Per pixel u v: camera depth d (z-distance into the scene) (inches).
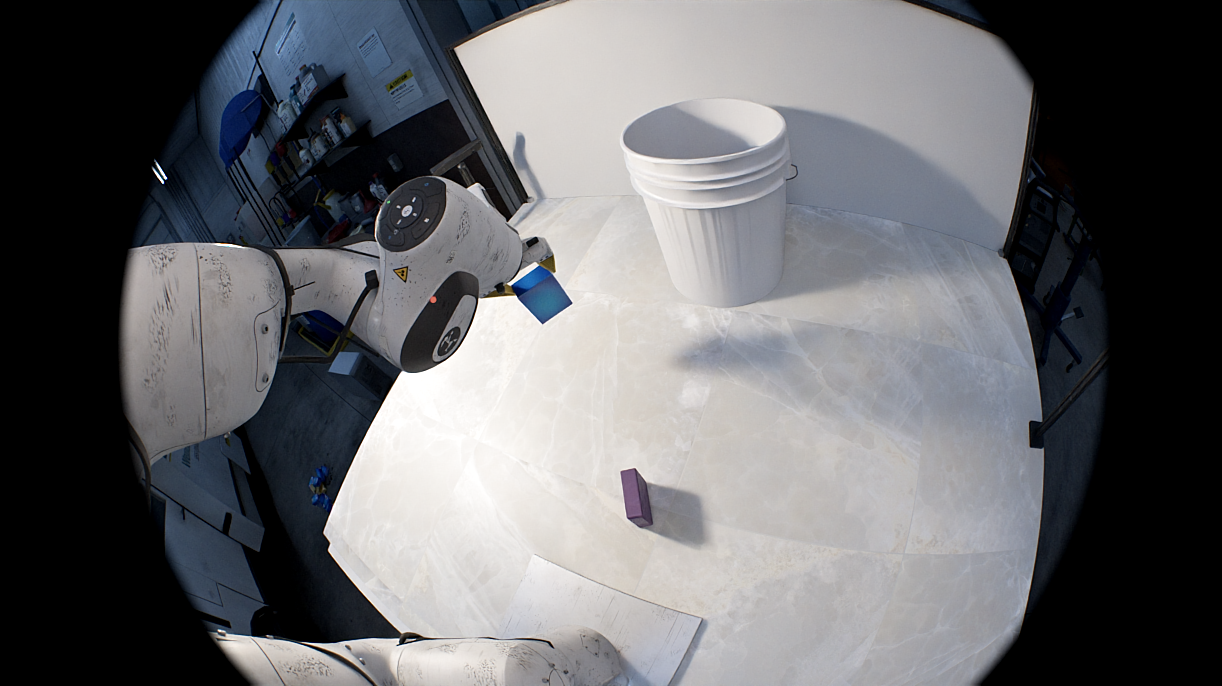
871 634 13.74
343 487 32.08
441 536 26.41
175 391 2.55
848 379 24.66
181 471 31.25
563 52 31.06
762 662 15.53
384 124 60.83
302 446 91.83
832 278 30.08
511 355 35.49
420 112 55.75
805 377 25.94
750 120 26.22
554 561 23.37
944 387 21.10
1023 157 13.57
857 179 30.53
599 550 23.14
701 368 29.04
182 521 25.20
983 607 9.53
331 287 11.83
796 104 27.38
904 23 13.25
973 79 12.45
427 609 22.58
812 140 29.75
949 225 27.39
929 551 15.27
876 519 18.45
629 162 25.26
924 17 11.07
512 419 31.26
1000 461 15.44
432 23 37.86
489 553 24.74
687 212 24.57
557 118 39.09
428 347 12.43
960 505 15.80
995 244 24.15
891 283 27.79
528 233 47.04
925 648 10.60
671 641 17.91
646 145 28.78
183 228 111.67
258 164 98.02
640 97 33.54
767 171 21.61
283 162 83.48
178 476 29.74
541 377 32.95
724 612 18.49
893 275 28.16
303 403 104.64
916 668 9.85
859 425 22.50
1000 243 23.46
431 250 10.85
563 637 17.02
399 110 56.36
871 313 26.93
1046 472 27.84
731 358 28.76
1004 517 12.75
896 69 18.21
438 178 11.06
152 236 77.75
